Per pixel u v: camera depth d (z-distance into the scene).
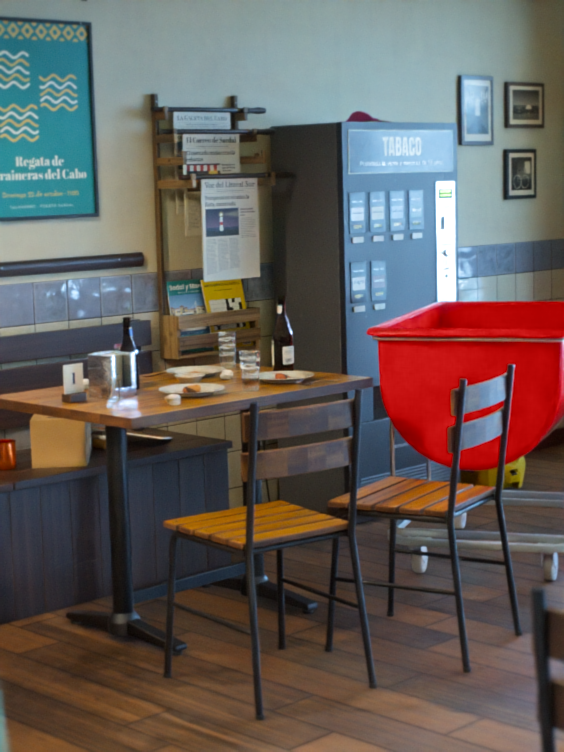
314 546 5.736
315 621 4.770
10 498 4.806
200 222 5.749
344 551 5.648
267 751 3.698
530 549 5.046
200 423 5.968
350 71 6.425
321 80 6.305
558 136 7.524
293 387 4.667
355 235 5.868
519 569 5.324
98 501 5.060
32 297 5.355
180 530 4.142
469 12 6.959
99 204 5.534
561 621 2.053
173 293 5.782
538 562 5.412
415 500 4.381
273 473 3.908
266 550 3.971
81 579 5.033
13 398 4.591
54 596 4.959
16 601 4.853
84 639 4.645
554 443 7.677
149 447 5.340
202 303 5.879
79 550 5.018
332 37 6.332
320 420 3.960
